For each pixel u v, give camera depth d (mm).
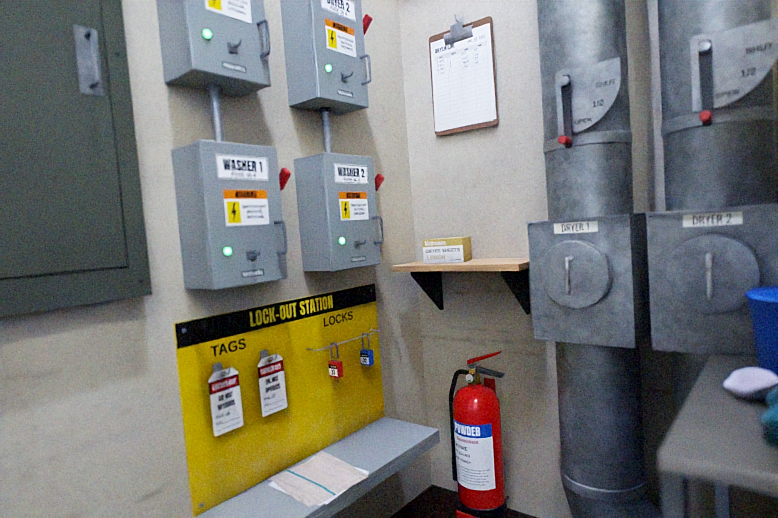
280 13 1314
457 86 1576
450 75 1588
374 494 1571
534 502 1571
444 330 1720
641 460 1225
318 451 1382
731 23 970
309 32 1257
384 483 1610
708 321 1023
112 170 942
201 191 1016
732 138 985
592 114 1115
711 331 1021
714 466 574
